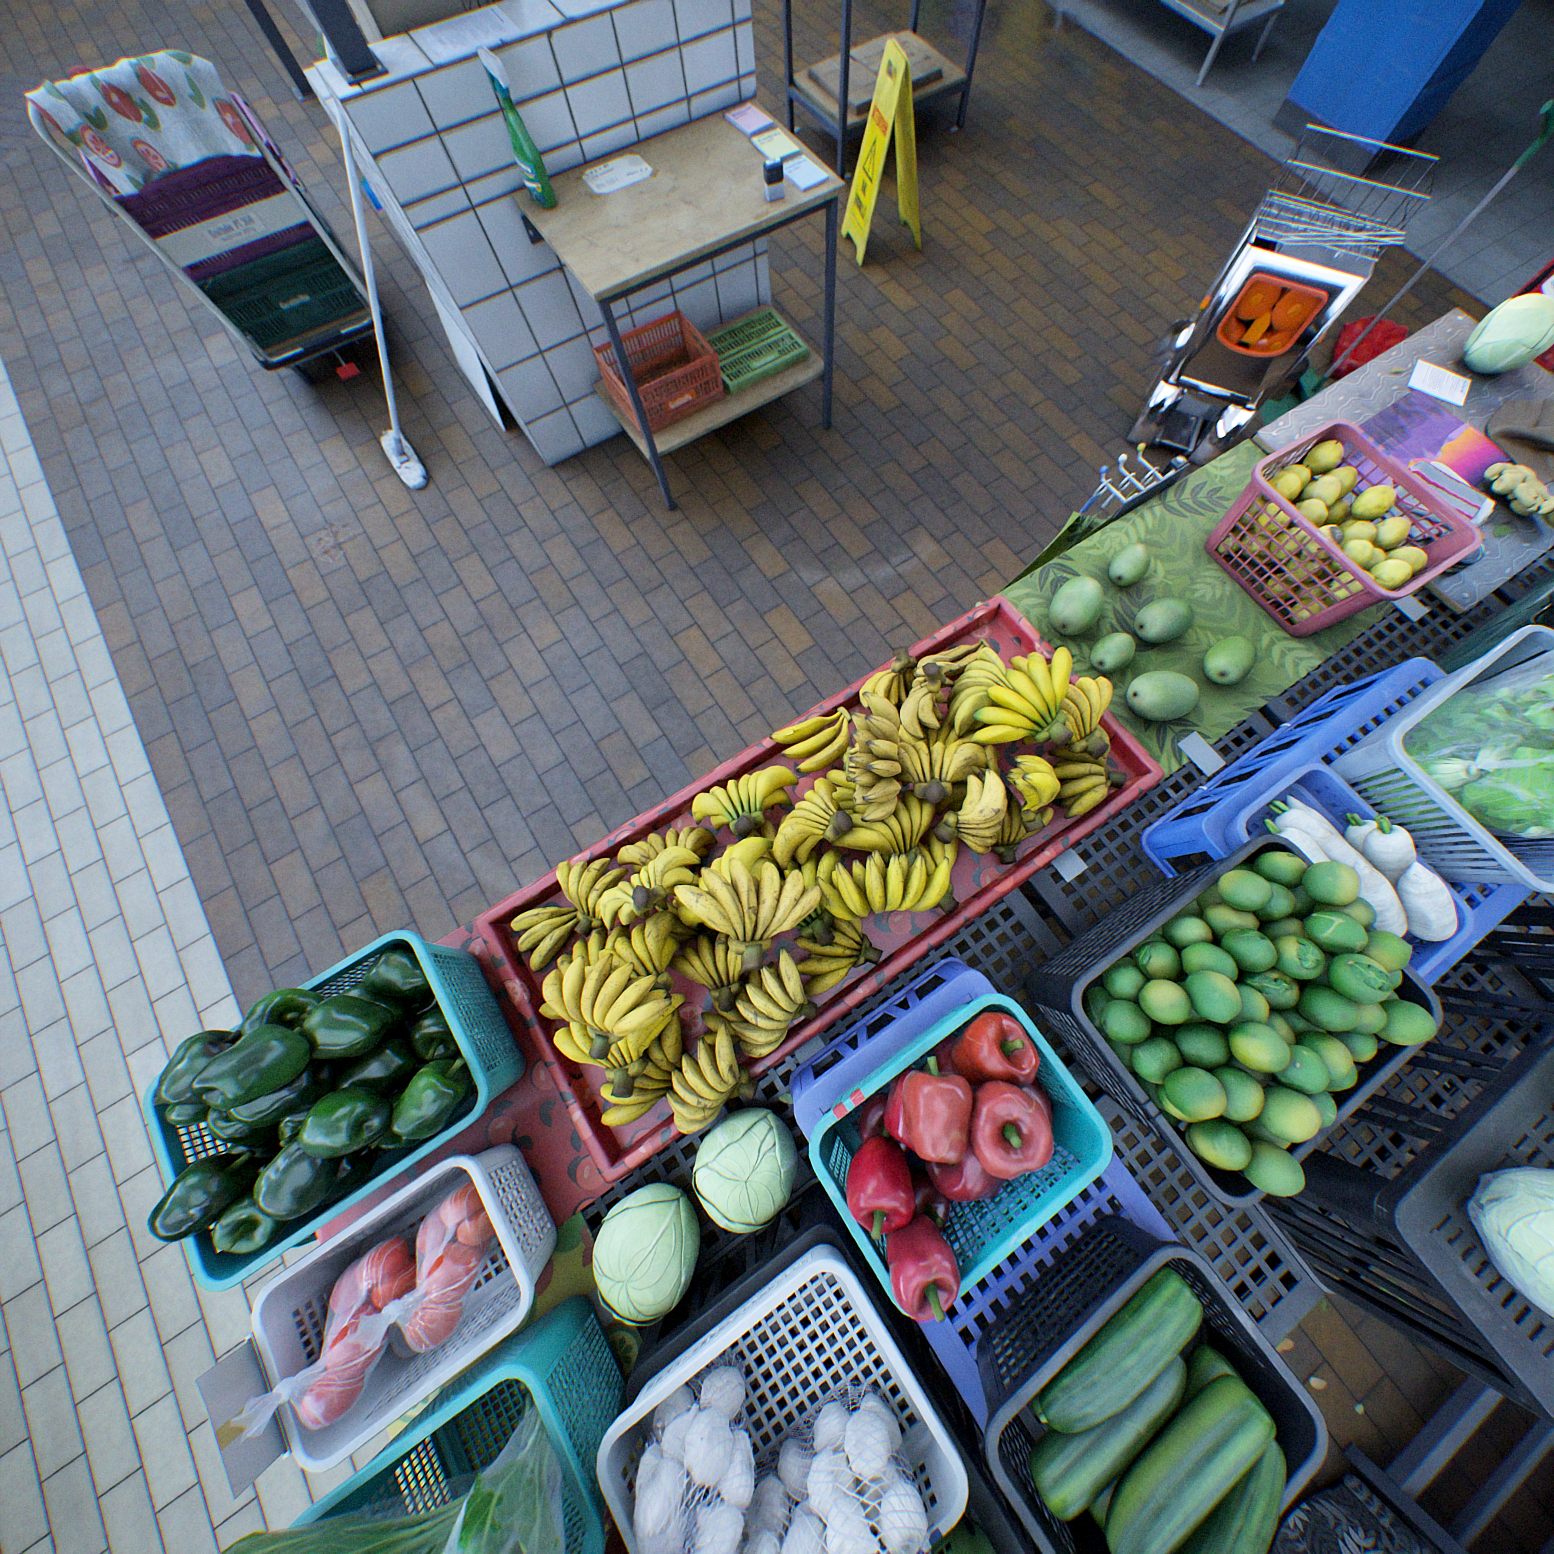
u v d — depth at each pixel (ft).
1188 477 3.591
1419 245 8.915
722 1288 2.348
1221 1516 1.492
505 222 5.313
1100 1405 1.552
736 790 2.651
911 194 8.252
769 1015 2.266
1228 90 10.103
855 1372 1.973
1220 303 5.988
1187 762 3.037
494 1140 2.497
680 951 2.735
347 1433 1.948
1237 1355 1.850
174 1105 2.087
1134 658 3.211
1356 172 9.340
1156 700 2.864
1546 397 3.738
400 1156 2.461
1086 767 2.747
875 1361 2.319
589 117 5.062
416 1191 2.133
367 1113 1.923
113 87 5.113
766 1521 1.652
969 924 3.085
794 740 2.874
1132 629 3.269
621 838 2.784
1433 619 3.659
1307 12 10.854
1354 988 1.679
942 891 2.257
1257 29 10.677
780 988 2.265
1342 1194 1.901
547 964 2.715
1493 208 9.184
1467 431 3.640
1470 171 9.460
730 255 6.684
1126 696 3.142
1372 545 2.835
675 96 5.275
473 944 2.741
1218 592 3.343
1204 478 3.592
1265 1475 1.521
